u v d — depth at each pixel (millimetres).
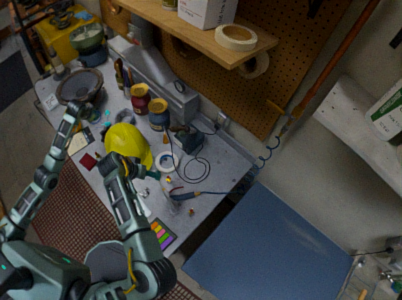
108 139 789
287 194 1140
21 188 1322
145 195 858
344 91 461
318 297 776
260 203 952
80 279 463
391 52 392
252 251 832
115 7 926
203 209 907
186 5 444
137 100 977
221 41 447
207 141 1085
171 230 813
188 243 1603
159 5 515
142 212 450
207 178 985
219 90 882
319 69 567
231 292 724
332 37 474
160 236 791
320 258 878
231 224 871
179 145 999
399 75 414
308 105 682
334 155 746
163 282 352
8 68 1855
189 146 961
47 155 572
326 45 502
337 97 437
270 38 535
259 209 936
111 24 1083
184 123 1071
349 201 844
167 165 965
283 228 916
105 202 799
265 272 797
